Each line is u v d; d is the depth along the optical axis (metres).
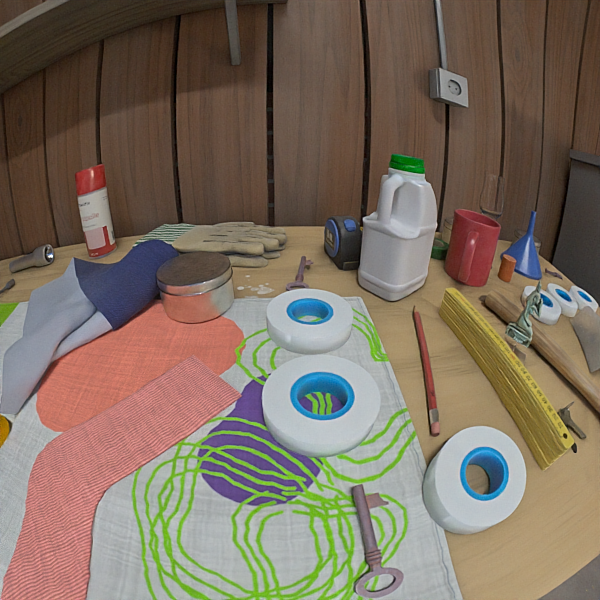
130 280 0.296
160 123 0.478
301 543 0.116
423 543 0.103
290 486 0.152
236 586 0.087
